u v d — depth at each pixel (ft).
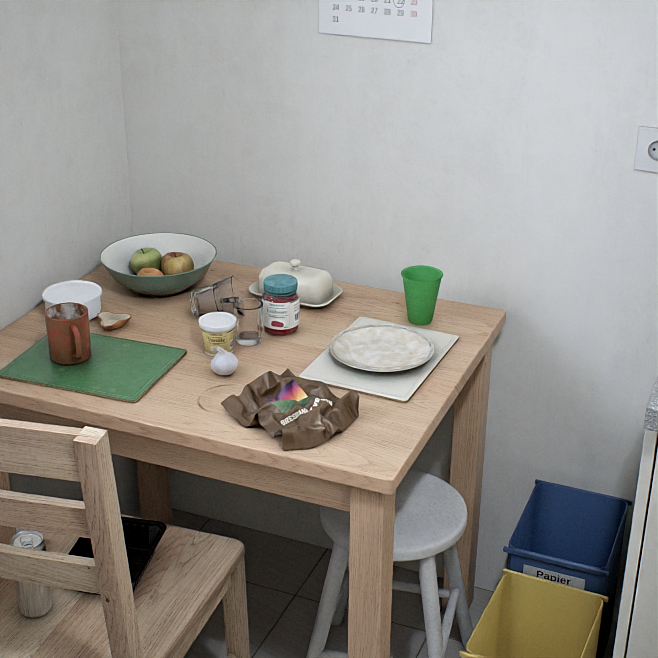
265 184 8.460
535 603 7.640
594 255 7.706
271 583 9.215
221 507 9.905
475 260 8.055
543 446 8.442
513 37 7.332
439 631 7.463
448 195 7.938
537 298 7.990
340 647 8.555
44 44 7.647
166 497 9.764
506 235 7.891
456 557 8.049
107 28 8.287
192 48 8.244
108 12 8.264
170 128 8.582
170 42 8.293
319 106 8.043
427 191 7.986
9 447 5.352
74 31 7.928
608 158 7.408
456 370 7.204
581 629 7.568
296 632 8.699
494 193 7.802
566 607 7.548
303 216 8.445
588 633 7.557
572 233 7.703
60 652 6.316
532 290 7.980
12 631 6.465
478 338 7.605
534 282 7.950
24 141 7.630
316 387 6.822
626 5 6.992
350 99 7.932
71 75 7.985
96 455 5.208
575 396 8.179
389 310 7.983
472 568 8.792
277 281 7.543
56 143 7.961
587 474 8.394
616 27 7.066
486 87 7.530
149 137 8.684
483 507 8.861
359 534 6.413
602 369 8.015
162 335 7.614
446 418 8.668
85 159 8.319
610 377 8.016
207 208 8.739
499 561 9.007
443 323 7.804
